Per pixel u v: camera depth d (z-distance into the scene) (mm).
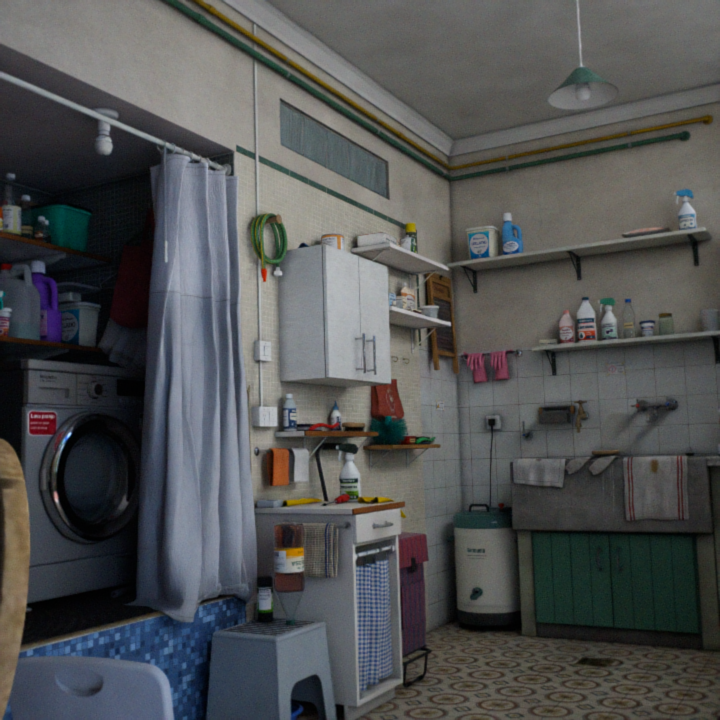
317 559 3142
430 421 4855
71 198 3889
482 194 5240
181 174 3093
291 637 2921
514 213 5132
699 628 4053
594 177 4914
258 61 3645
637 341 4571
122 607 2986
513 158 5160
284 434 3518
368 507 3242
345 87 4288
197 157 3303
